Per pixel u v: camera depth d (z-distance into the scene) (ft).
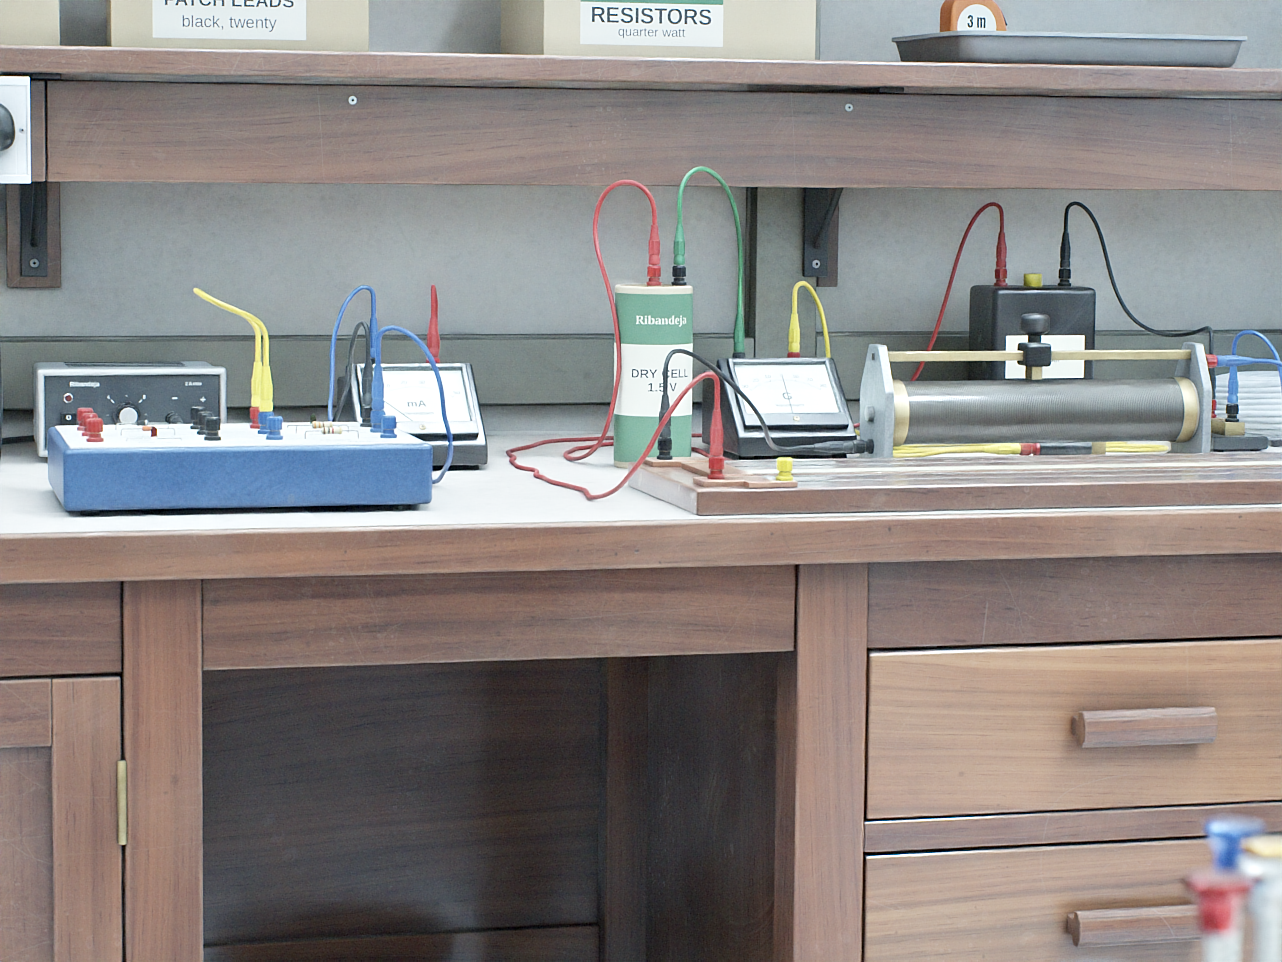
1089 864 7.725
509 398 9.485
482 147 8.703
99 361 9.156
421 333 9.478
